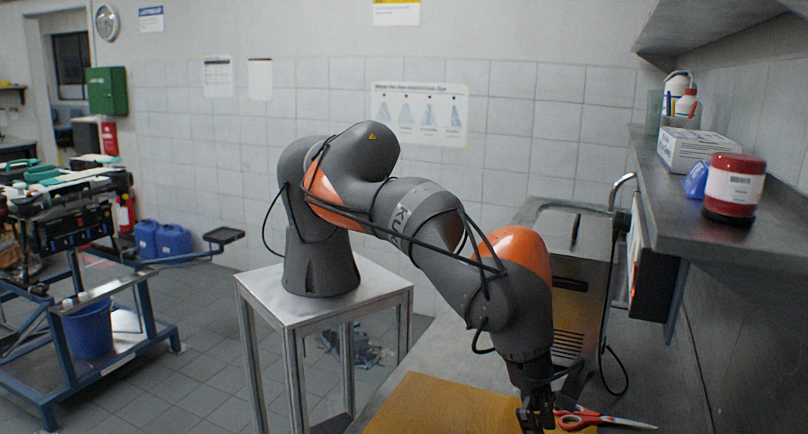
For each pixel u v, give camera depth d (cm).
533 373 72.8
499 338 72.6
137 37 346.6
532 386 73.2
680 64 196.3
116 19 347.2
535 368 72.7
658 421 88.8
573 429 86.7
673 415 90.3
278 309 126.4
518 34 240.9
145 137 371.0
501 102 254.4
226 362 249.6
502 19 241.9
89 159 223.5
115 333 238.5
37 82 422.5
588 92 235.5
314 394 228.8
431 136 275.1
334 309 127.9
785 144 68.1
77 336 208.2
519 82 247.7
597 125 238.2
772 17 75.9
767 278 49.6
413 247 78.2
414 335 286.0
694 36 119.4
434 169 280.0
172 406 211.3
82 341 209.9
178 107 347.2
